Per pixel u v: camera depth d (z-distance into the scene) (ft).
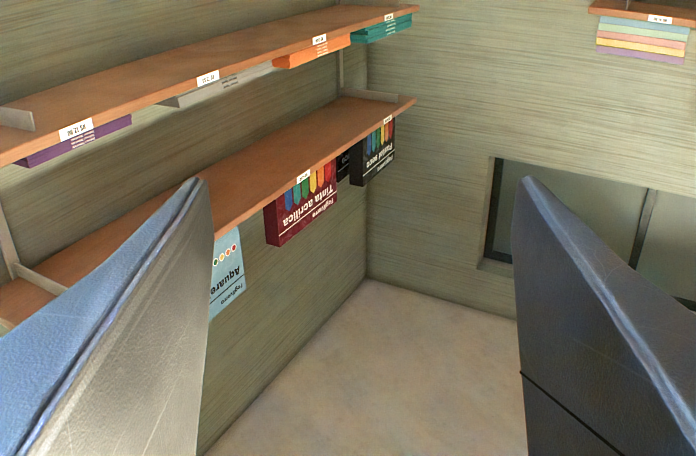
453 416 6.102
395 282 8.306
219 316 5.432
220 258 4.056
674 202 6.089
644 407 0.166
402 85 6.814
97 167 3.739
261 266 5.896
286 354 6.848
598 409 0.199
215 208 4.033
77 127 2.569
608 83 5.559
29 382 0.166
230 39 4.249
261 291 6.010
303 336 7.143
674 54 4.306
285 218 4.707
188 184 0.293
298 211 4.868
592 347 0.205
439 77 6.521
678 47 4.257
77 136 2.761
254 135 5.254
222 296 4.181
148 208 4.070
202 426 5.585
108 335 0.193
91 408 0.181
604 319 0.195
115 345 0.199
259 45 3.970
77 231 3.710
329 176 5.212
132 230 3.784
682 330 0.178
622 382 0.181
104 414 0.190
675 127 5.386
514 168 6.972
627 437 0.176
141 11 3.722
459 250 7.483
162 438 0.242
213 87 3.441
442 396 6.376
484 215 7.191
